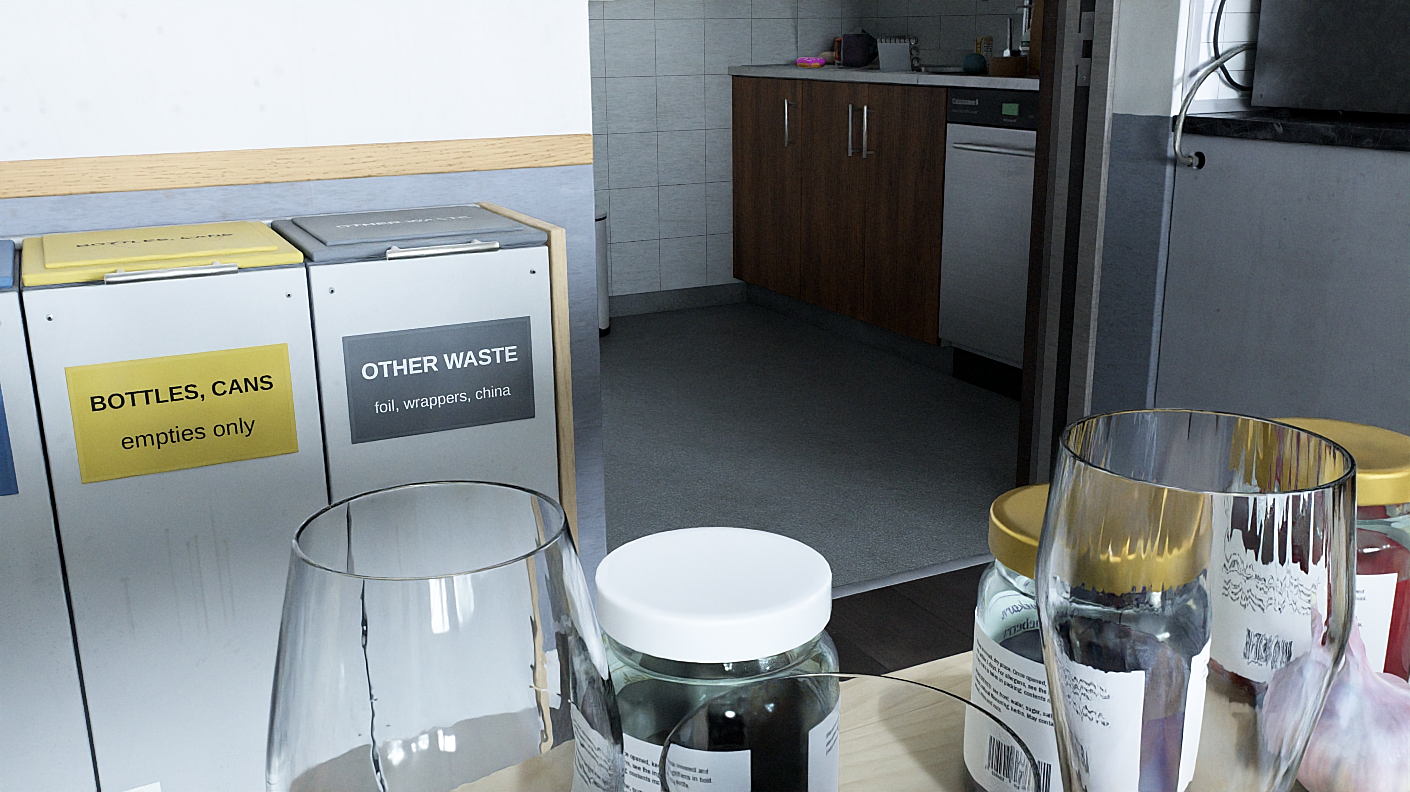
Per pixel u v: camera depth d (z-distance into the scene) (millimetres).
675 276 4909
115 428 1286
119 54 1475
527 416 1486
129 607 1336
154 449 1308
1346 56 2066
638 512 2867
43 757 1332
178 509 1334
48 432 1260
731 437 3388
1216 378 2239
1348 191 1963
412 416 1423
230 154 1545
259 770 1443
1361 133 1914
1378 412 1968
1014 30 4247
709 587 354
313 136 1593
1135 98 2297
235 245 1336
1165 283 2318
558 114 1729
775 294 4866
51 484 1286
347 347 1372
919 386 3851
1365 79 2042
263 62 1547
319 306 1350
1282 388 2119
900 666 2162
